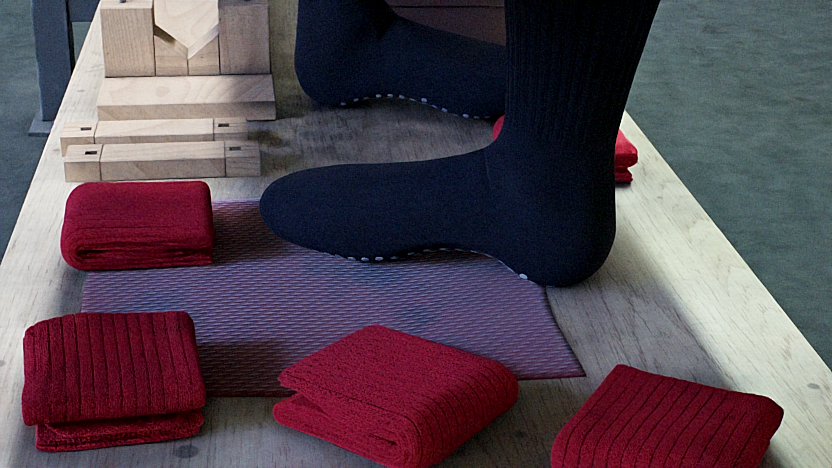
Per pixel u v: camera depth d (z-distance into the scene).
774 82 2.087
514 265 0.948
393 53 1.278
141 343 0.803
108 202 0.986
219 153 1.140
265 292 0.943
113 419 0.767
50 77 1.818
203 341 0.877
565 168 0.914
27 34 2.249
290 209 0.987
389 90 1.285
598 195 0.925
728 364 0.864
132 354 0.793
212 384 0.827
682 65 2.160
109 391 0.756
